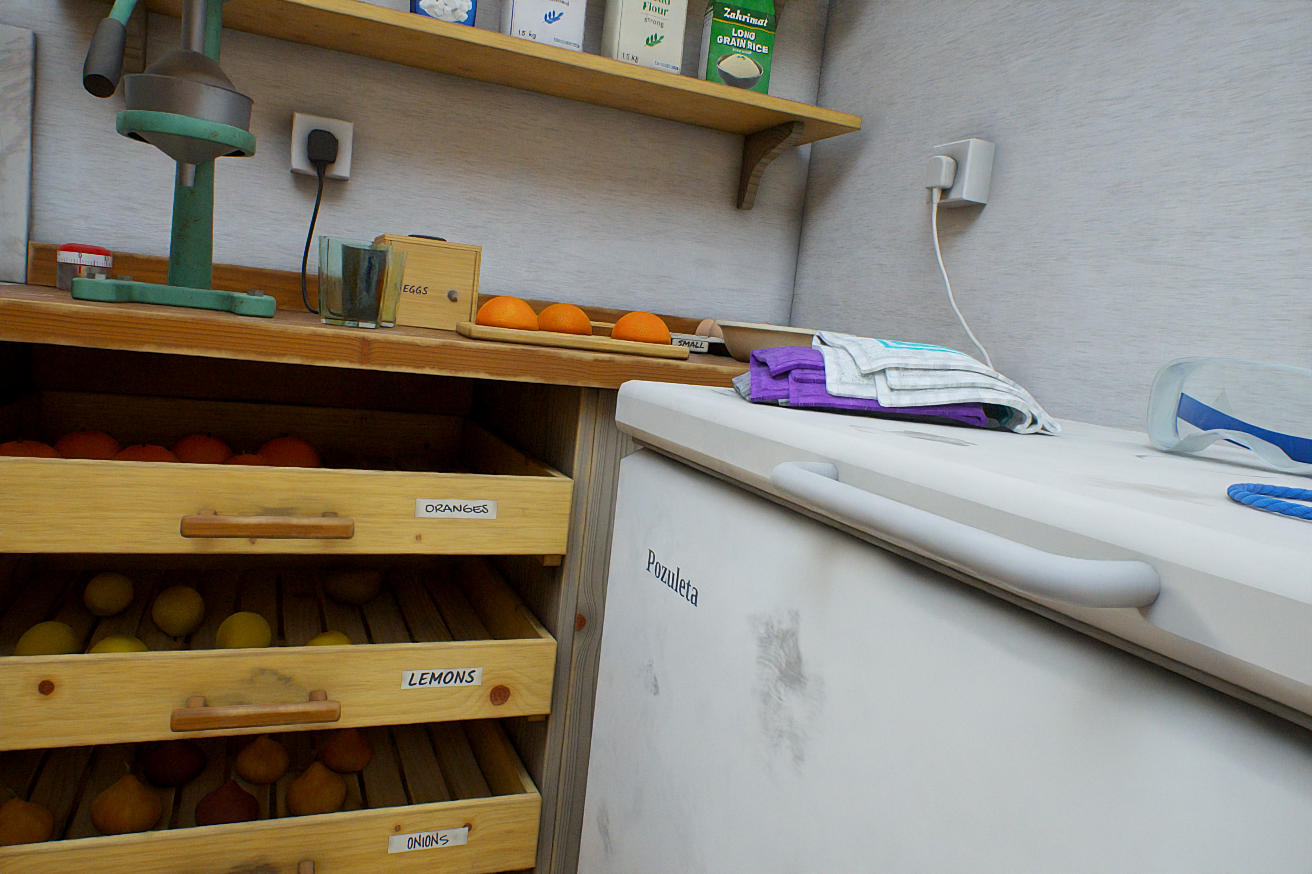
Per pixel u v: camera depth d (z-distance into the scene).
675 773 0.754
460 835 1.029
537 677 1.037
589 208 1.605
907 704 0.496
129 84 0.934
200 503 0.878
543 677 1.040
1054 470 0.500
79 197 1.316
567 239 1.598
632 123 1.612
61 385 1.317
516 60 1.355
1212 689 0.359
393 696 0.977
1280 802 0.317
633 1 1.427
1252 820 0.325
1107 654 0.400
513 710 1.032
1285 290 0.921
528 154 1.551
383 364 0.912
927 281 1.419
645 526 0.839
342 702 0.957
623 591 0.880
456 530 0.977
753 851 0.635
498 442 1.290
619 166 1.614
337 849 0.978
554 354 0.978
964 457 0.516
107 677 0.869
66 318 0.804
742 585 0.669
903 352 0.762
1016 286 1.251
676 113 1.576
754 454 0.651
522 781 1.095
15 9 1.257
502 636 1.212
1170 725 0.358
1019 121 1.262
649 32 1.443
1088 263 1.143
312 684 0.943
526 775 1.110
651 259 1.662
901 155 1.495
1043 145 1.221
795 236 1.768
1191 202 1.020
